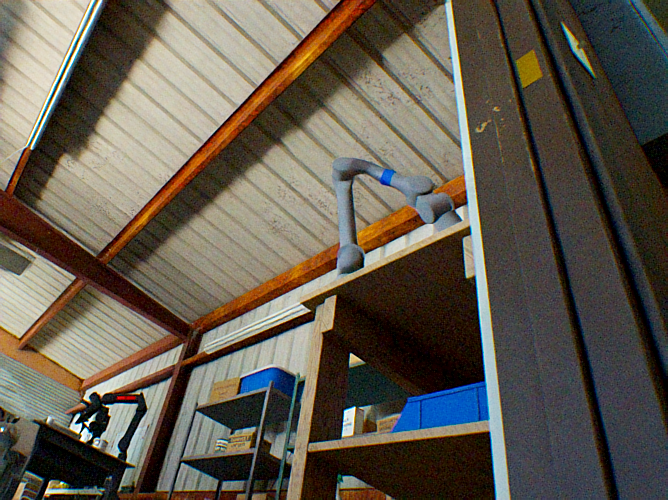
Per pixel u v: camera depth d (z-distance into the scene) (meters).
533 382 0.414
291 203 4.999
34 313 9.512
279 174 4.823
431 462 0.753
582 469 0.339
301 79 4.006
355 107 3.983
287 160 4.623
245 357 5.851
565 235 0.464
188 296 6.991
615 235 0.440
